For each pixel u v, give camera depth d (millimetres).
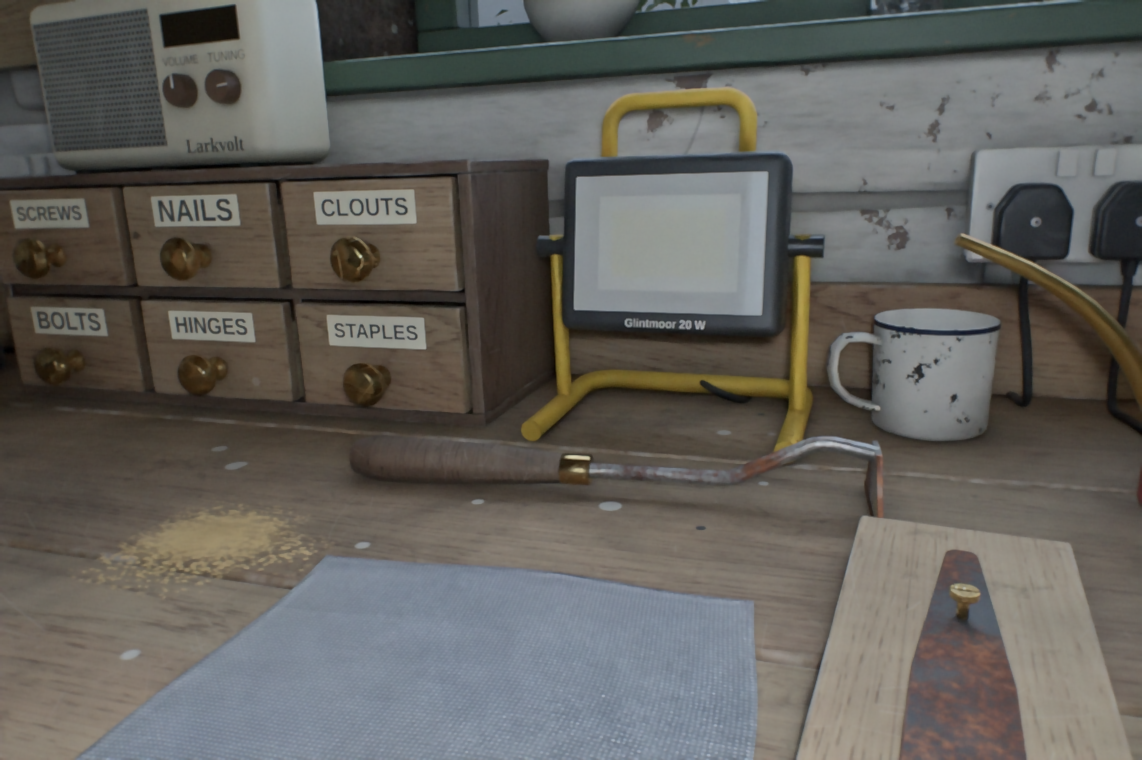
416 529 460
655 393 718
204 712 307
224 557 434
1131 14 597
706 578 395
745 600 373
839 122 684
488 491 511
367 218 616
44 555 443
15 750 291
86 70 726
